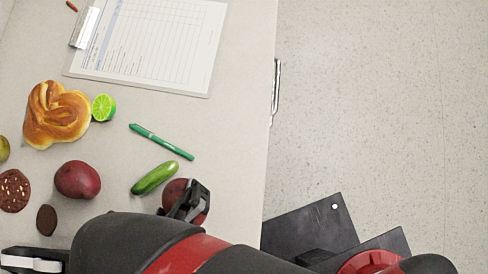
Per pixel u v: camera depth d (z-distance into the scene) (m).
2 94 0.690
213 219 0.646
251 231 0.643
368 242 0.775
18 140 0.668
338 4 1.768
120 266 0.196
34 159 0.660
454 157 1.597
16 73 0.702
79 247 0.230
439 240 1.503
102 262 0.206
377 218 1.521
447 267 0.433
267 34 0.736
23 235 0.624
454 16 1.787
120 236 0.217
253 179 0.666
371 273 0.691
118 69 0.705
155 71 0.706
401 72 1.689
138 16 0.735
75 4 0.744
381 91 1.661
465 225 1.521
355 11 1.762
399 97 1.658
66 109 0.635
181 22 0.733
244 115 0.694
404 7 1.783
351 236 1.488
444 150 1.603
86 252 0.220
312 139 1.596
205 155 0.673
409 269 0.431
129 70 0.705
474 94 1.679
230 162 0.672
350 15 1.754
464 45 1.745
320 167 1.567
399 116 1.635
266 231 1.485
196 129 0.684
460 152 1.603
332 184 1.551
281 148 1.582
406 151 1.596
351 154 1.585
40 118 0.636
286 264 0.191
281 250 1.468
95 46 0.716
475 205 1.544
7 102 0.686
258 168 0.671
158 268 0.191
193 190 0.500
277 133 1.597
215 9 0.743
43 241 0.624
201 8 0.742
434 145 1.607
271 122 0.873
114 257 0.203
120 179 0.658
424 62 1.708
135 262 0.194
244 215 0.650
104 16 0.733
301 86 1.653
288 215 1.503
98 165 0.662
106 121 0.683
